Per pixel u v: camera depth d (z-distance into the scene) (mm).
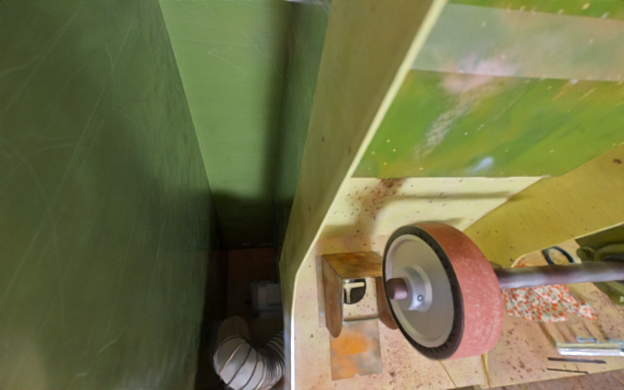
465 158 351
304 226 357
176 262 455
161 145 394
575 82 259
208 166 766
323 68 247
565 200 455
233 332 592
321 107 258
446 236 320
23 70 162
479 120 289
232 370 510
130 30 305
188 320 527
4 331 147
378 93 143
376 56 144
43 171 173
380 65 140
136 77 314
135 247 298
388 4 131
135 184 302
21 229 156
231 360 518
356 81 172
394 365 587
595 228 420
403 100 250
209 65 502
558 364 700
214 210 936
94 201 224
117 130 266
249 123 642
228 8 425
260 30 459
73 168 200
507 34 223
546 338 731
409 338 371
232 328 626
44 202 173
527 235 516
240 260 1364
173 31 445
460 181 462
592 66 253
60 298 185
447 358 300
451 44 218
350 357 565
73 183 199
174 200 453
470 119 285
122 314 267
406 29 117
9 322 149
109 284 244
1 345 145
